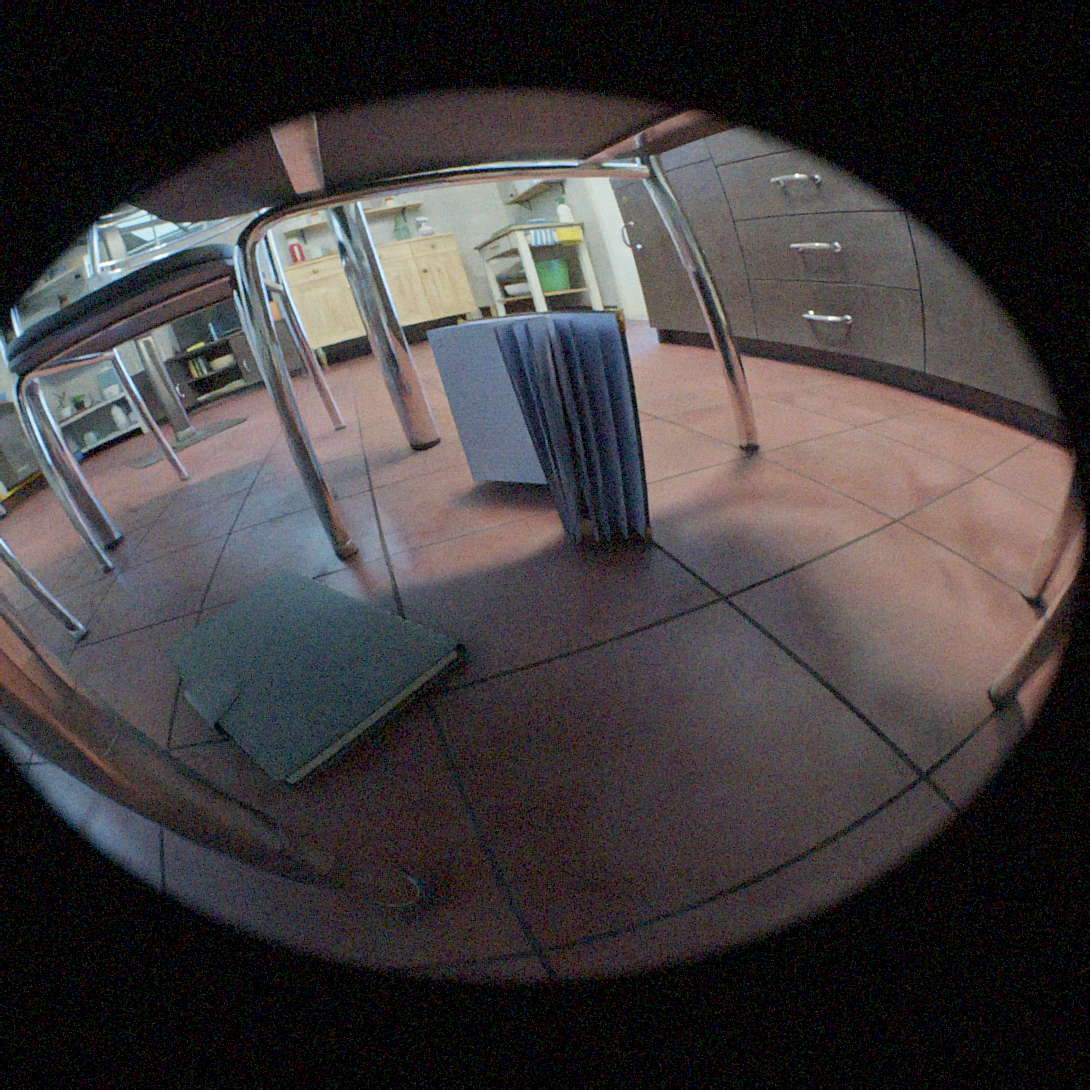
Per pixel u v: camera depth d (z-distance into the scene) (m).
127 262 0.954
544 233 1.970
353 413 1.116
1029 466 0.357
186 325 2.471
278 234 2.422
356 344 3.127
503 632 0.326
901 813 0.133
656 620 0.307
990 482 0.351
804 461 0.469
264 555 0.503
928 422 0.516
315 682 0.286
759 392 0.725
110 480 1.308
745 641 0.271
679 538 0.387
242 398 2.489
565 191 1.970
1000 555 0.260
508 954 0.117
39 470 2.195
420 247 2.496
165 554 0.572
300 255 2.447
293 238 2.355
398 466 0.674
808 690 0.224
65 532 0.866
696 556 0.360
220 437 1.344
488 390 0.464
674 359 1.065
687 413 0.670
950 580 0.260
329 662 0.302
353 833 0.192
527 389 0.351
